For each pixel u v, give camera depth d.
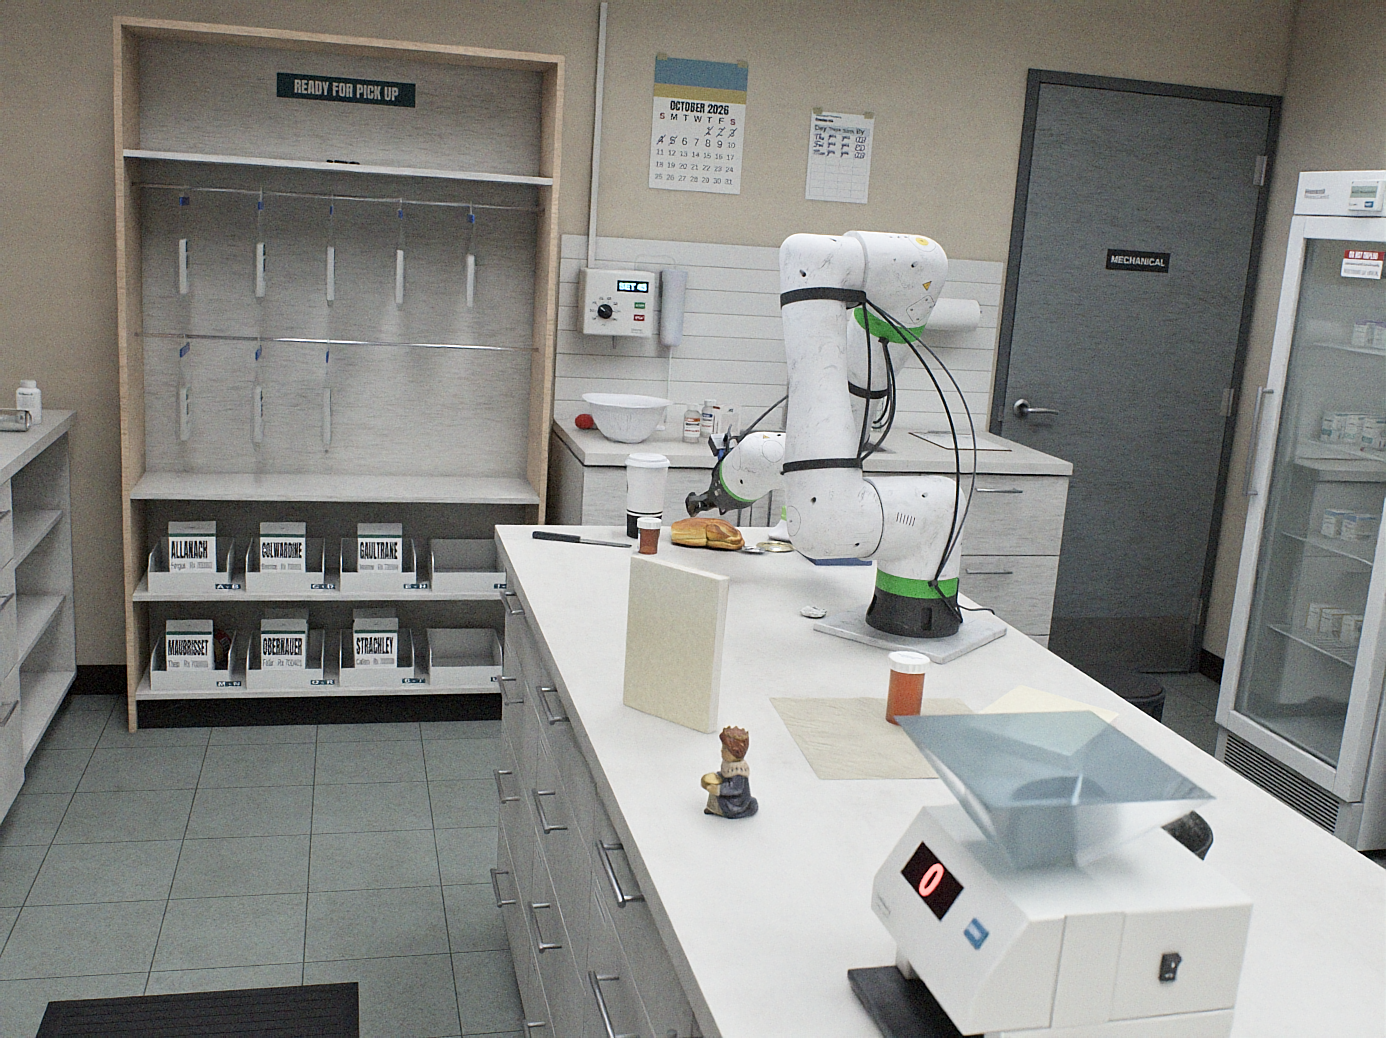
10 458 3.208
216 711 4.042
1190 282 4.830
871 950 1.267
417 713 4.194
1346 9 4.461
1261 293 4.883
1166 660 5.164
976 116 4.513
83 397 4.035
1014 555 4.227
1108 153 4.644
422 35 4.039
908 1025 1.121
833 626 2.248
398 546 4.110
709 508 2.702
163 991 2.697
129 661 3.918
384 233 4.127
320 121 4.011
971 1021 1.005
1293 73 4.718
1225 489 5.059
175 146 3.930
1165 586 5.090
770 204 4.411
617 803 1.555
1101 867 1.086
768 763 1.694
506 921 2.826
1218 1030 1.066
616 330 4.240
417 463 4.308
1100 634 5.066
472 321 4.250
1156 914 1.025
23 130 3.836
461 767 3.886
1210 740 4.499
